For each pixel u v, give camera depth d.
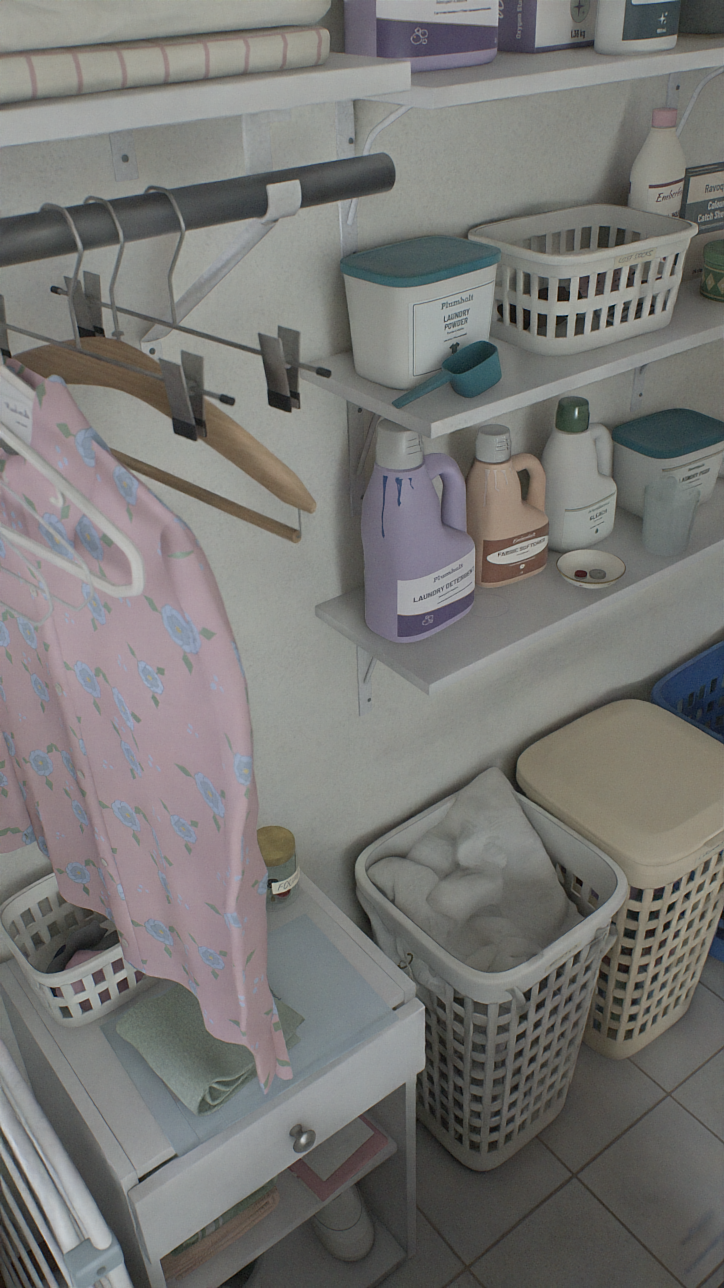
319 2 0.825
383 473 1.290
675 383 1.778
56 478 0.733
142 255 1.118
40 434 0.773
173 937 1.093
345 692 1.610
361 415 1.387
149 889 1.072
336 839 1.753
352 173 0.906
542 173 1.403
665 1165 1.899
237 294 1.206
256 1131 1.236
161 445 1.231
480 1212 1.840
